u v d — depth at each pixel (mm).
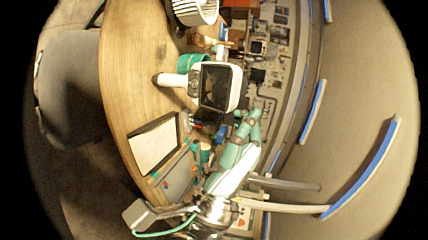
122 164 848
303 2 1437
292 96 2534
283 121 2840
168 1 186
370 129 466
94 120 292
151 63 279
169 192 473
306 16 1604
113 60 165
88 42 173
